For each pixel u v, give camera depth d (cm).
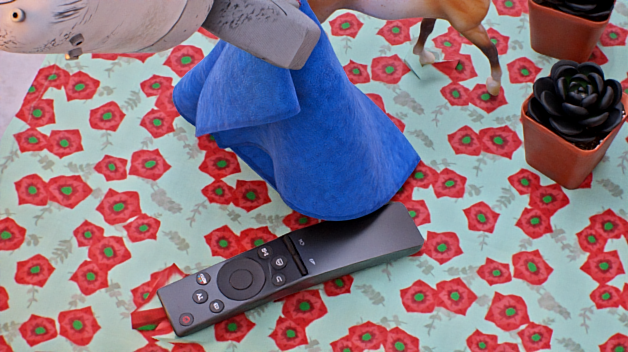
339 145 108.2
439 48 123.9
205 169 117.5
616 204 117.4
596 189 118.0
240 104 103.5
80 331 110.1
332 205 110.6
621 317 112.4
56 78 121.4
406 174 116.6
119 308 111.1
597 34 120.3
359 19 125.6
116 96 120.7
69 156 117.5
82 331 110.1
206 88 108.3
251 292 110.2
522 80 123.1
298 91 105.7
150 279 112.5
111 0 75.9
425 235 115.3
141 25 79.9
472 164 118.7
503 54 124.3
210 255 113.7
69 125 119.1
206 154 118.2
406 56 123.1
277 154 111.0
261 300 110.1
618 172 118.9
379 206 113.4
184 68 122.4
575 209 117.0
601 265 114.6
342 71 107.3
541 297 113.0
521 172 118.5
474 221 116.1
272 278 110.5
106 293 111.7
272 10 88.3
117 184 116.5
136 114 119.9
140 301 111.4
